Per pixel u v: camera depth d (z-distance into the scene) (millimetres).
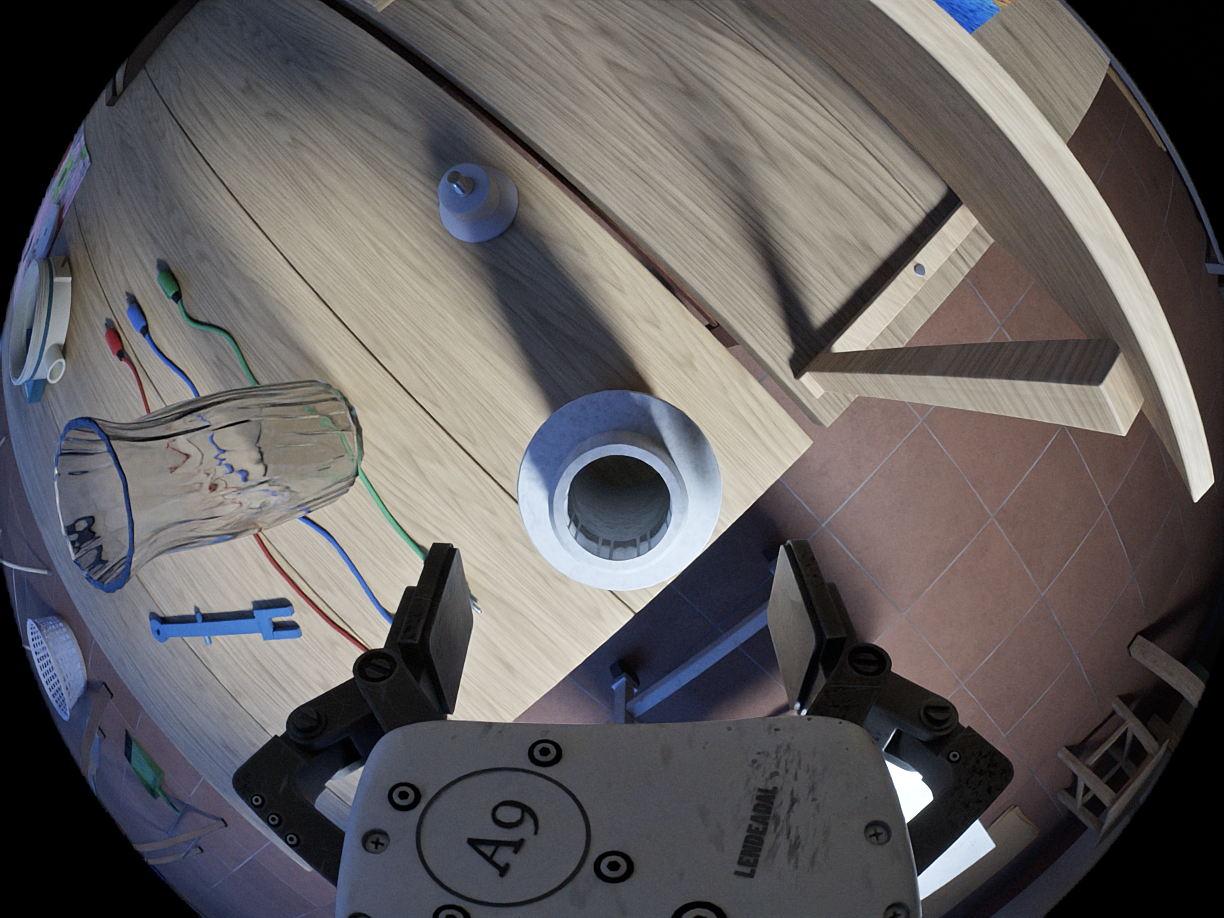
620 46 318
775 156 326
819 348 341
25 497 1210
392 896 66
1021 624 1198
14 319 275
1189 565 1181
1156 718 1200
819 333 339
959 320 1113
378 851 75
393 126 325
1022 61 306
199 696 381
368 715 115
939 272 333
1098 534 1169
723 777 90
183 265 337
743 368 343
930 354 194
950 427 1142
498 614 364
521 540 357
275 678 375
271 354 345
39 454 358
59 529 367
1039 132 63
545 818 82
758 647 1205
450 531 357
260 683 376
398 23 314
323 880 1347
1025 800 1281
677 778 90
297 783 99
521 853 76
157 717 388
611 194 331
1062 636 1204
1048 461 1147
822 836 78
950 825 88
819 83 318
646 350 342
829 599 137
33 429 355
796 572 149
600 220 1102
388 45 1048
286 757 103
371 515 357
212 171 328
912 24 64
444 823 80
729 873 72
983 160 108
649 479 352
